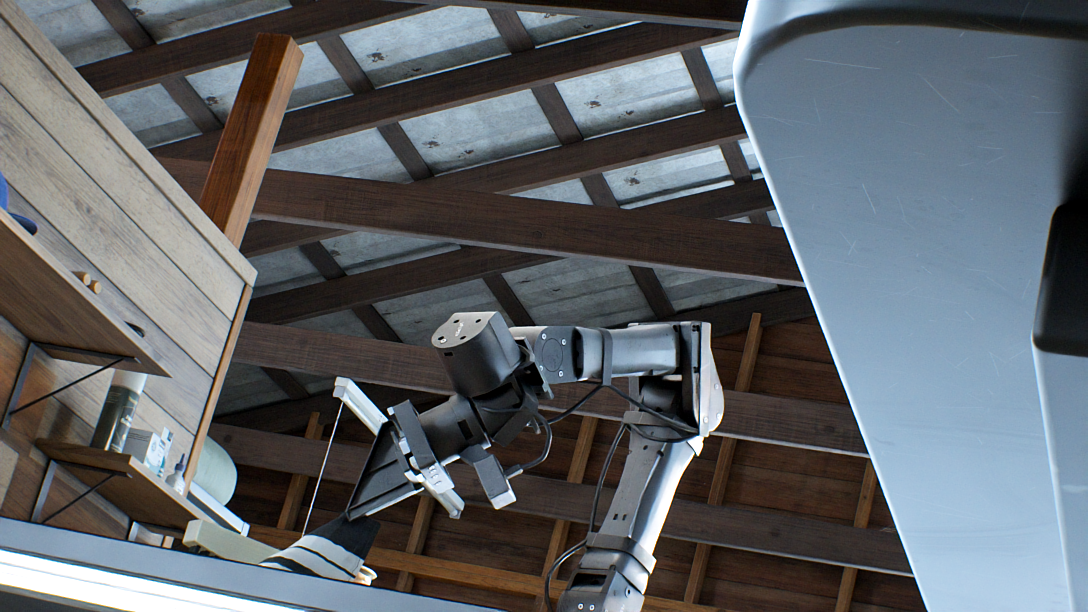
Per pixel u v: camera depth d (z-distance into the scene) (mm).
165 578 1851
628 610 2229
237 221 4778
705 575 8551
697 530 7545
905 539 609
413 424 2069
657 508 2276
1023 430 502
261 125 4826
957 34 341
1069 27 332
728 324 8902
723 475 8626
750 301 8919
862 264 436
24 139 3910
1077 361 376
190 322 4595
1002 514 565
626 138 7578
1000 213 398
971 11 337
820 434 6263
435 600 1760
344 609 1783
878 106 371
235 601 1831
